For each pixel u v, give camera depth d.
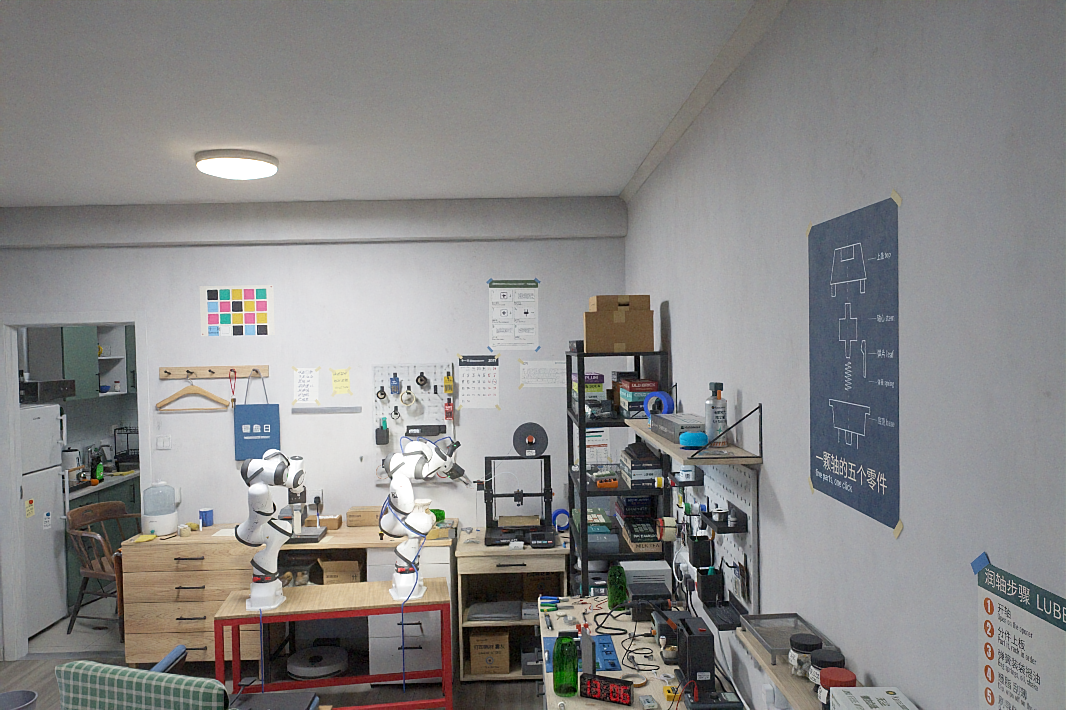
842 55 1.593
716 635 2.723
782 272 1.976
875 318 1.470
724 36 2.215
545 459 4.526
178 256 4.718
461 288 4.750
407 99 2.724
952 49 1.197
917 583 1.337
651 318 3.413
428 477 4.160
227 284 4.726
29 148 3.270
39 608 5.114
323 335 4.742
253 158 3.401
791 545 1.953
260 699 3.240
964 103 1.169
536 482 4.784
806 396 1.831
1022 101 1.036
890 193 1.403
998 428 1.103
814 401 1.780
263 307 4.732
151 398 4.734
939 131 1.239
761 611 2.208
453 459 4.751
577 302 4.763
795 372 1.899
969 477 1.177
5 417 4.709
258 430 4.692
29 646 4.969
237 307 4.729
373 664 4.230
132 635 4.335
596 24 2.113
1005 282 1.080
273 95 2.650
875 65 1.450
